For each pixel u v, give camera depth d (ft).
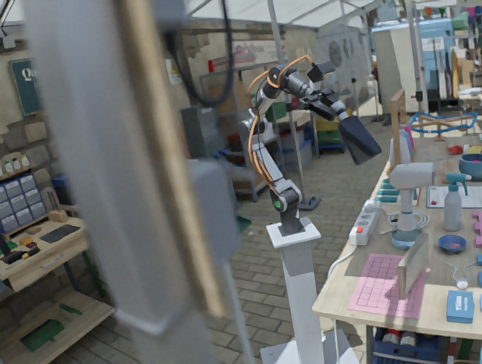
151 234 0.628
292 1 13.653
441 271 2.775
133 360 5.690
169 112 0.581
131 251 0.587
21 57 6.532
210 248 0.714
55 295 7.361
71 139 0.540
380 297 2.667
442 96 18.026
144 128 0.611
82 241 5.531
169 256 0.667
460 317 2.134
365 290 2.802
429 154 5.855
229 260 8.612
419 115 7.277
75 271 7.808
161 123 0.597
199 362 0.742
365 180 11.967
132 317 0.673
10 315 6.360
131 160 0.587
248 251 8.859
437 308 2.370
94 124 0.520
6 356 5.199
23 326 6.095
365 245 3.497
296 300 4.121
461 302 2.259
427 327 2.222
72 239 5.268
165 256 0.658
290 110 9.846
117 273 0.628
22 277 4.585
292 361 5.039
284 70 2.894
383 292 2.717
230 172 0.839
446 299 2.431
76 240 5.431
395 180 3.098
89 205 0.587
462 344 3.924
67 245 5.283
